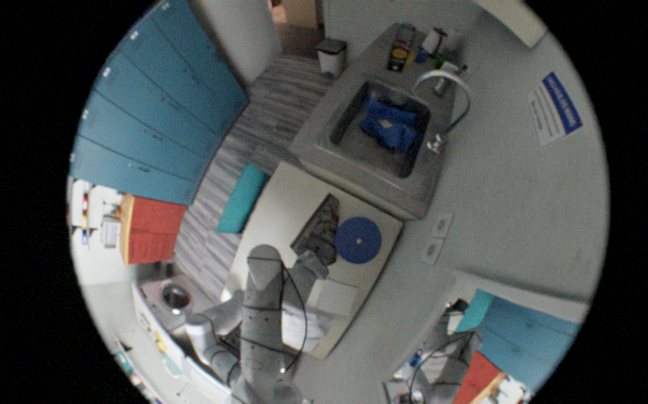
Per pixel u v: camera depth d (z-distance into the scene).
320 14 1.662
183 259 1.431
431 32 0.556
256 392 0.152
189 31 0.375
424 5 0.516
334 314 0.703
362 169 0.618
